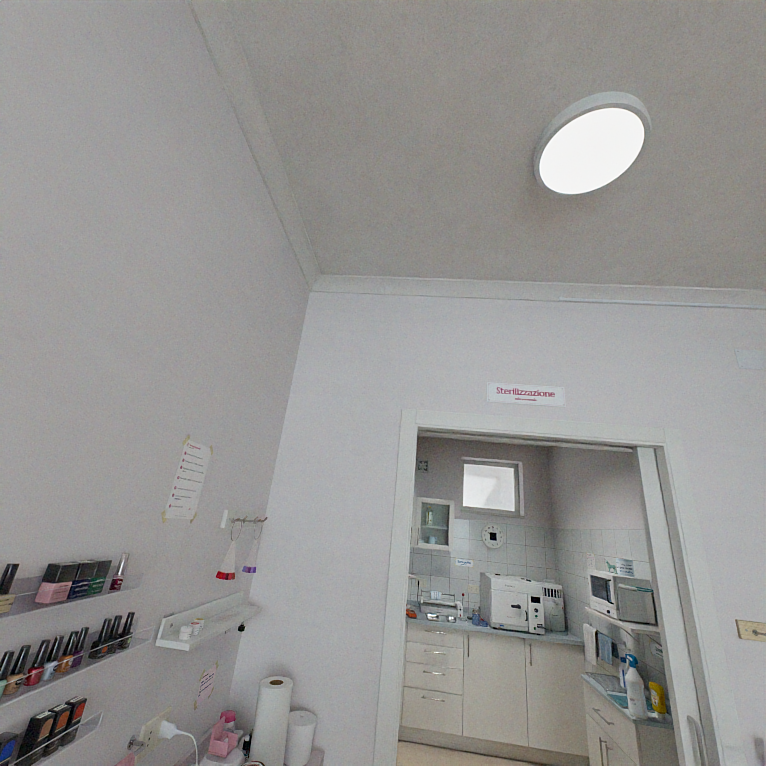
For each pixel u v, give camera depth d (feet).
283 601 4.959
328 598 4.931
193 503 3.584
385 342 6.285
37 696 2.165
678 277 5.796
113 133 2.428
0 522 1.909
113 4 2.366
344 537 5.195
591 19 3.064
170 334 3.105
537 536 13.114
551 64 3.380
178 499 3.349
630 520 8.587
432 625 10.725
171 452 3.216
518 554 12.951
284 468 5.622
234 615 4.112
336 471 5.544
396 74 3.580
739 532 4.845
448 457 14.393
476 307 6.400
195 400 3.514
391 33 3.286
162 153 2.878
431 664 10.461
